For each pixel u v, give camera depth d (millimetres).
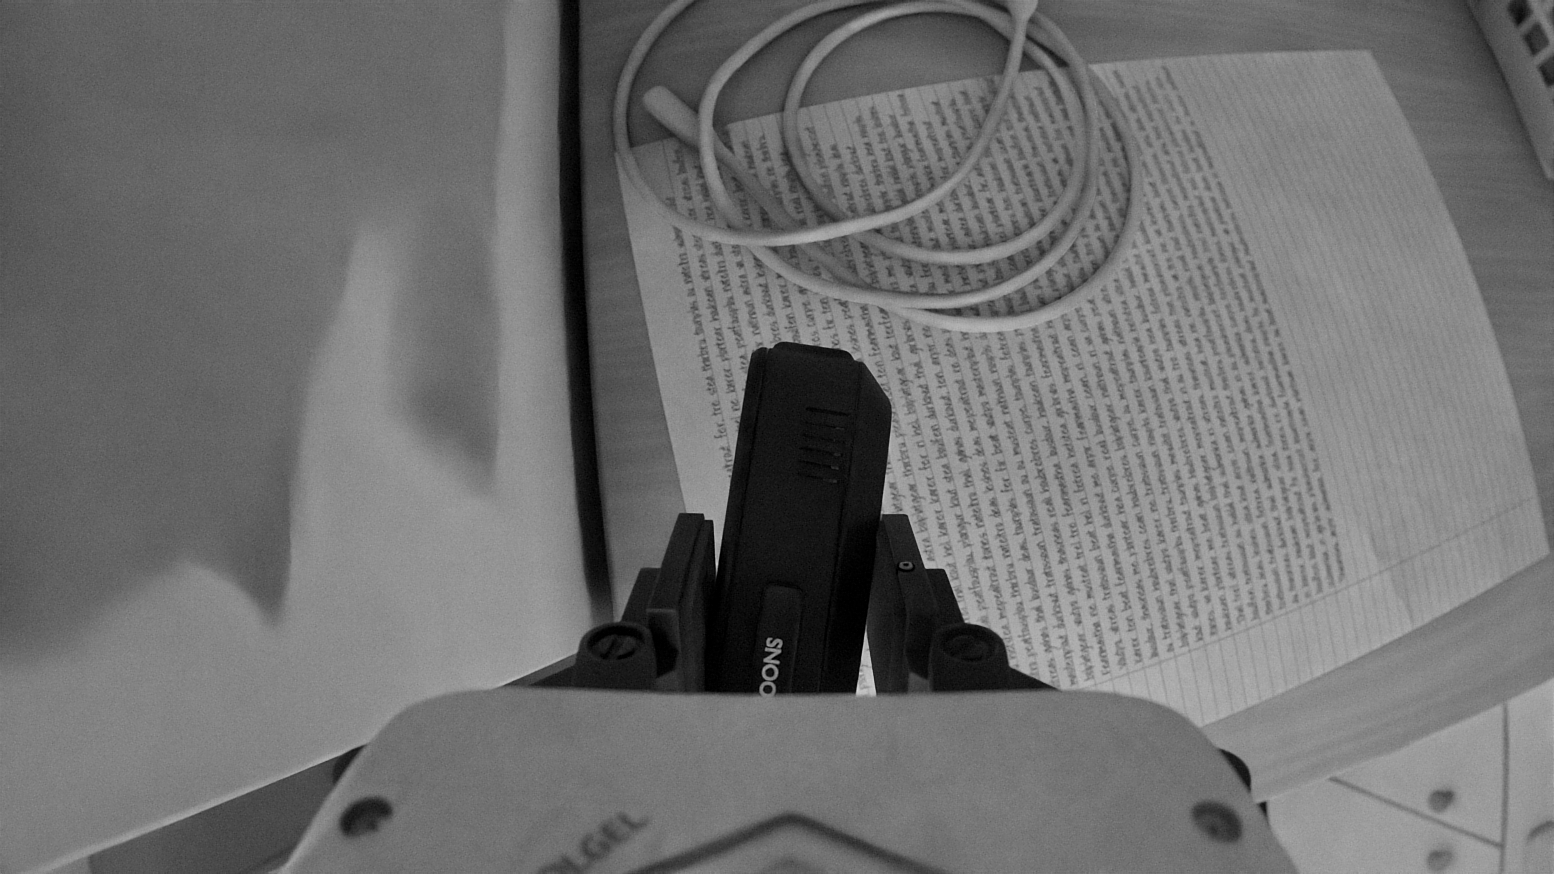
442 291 173
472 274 193
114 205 68
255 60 97
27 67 51
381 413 138
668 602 114
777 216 275
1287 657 249
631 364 274
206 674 78
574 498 267
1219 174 281
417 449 152
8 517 51
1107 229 278
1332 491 259
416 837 54
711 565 145
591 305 278
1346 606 251
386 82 145
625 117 286
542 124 271
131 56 68
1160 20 295
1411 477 258
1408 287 272
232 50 90
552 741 67
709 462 267
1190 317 271
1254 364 268
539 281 254
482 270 201
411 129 158
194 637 77
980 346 271
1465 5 301
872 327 273
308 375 113
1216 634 252
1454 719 240
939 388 269
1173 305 272
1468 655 245
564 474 259
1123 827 56
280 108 105
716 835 56
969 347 271
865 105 288
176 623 75
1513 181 281
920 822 58
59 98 57
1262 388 266
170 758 68
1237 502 259
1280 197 279
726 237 269
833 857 54
